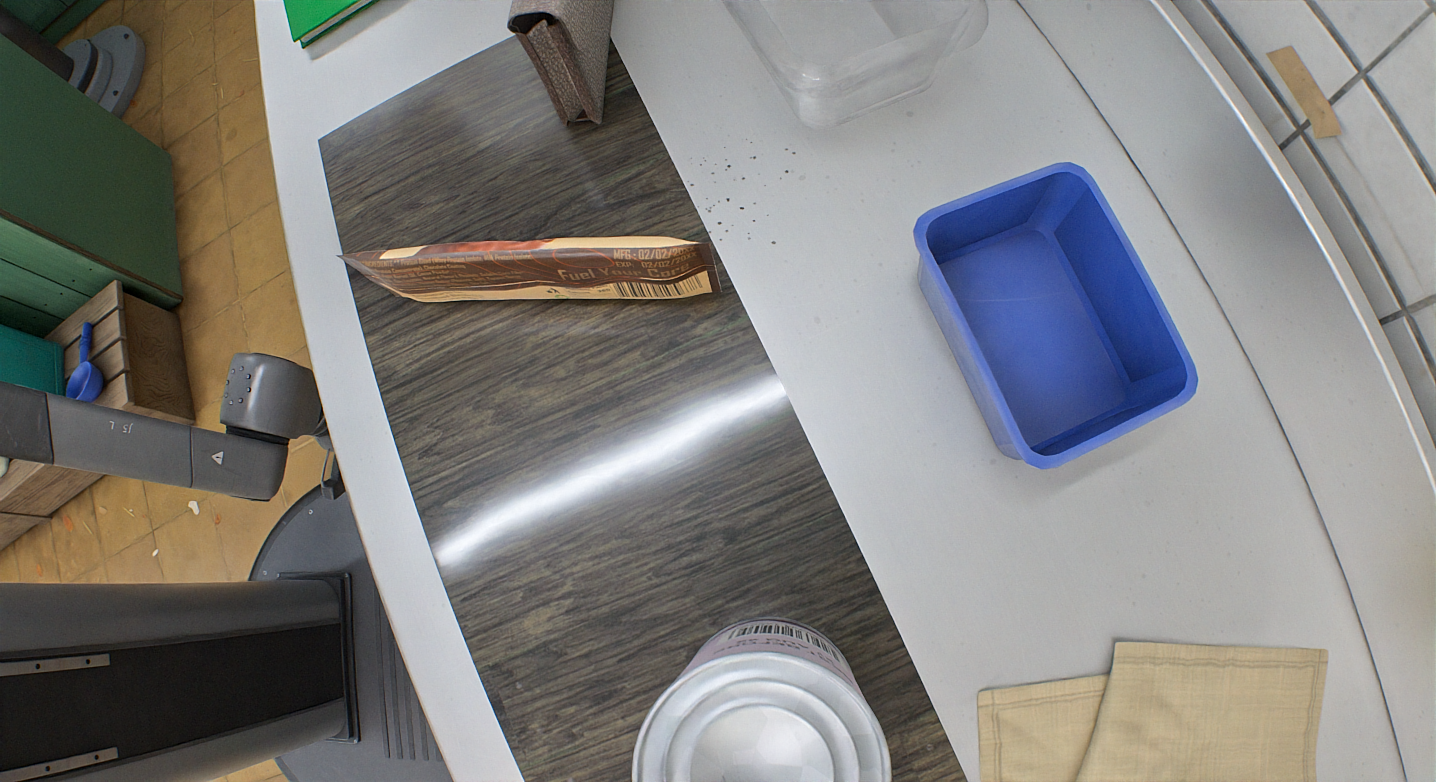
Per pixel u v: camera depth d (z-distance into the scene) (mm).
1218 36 284
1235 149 279
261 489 566
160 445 472
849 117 374
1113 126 360
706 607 330
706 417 346
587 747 320
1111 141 363
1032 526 328
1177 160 323
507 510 344
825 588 328
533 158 380
